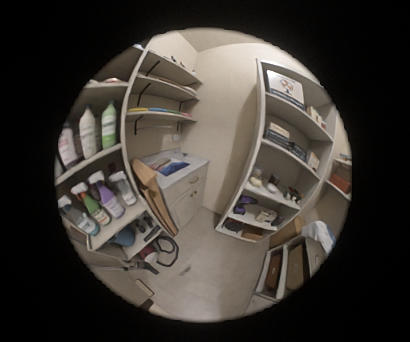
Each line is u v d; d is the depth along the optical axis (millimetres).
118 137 276
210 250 640
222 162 808
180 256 518
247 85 274
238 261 449
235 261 459
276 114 278
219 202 1068
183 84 430
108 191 149
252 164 377
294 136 274
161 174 499
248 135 562
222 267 403
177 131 840
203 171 814
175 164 657
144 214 570
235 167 758
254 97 331
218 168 862
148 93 255
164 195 423
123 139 185
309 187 176
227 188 908
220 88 419
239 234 773
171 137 805
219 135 699
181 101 602
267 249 472
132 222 434
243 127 551
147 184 295
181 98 518
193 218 1063
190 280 219
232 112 527
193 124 771
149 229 457
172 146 879
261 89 132
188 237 782
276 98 118
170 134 772
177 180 477
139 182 576
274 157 491
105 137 101
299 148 180
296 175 378
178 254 537
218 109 570
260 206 731
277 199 352
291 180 432
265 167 576
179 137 886
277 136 254
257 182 450
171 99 508
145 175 316
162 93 336
